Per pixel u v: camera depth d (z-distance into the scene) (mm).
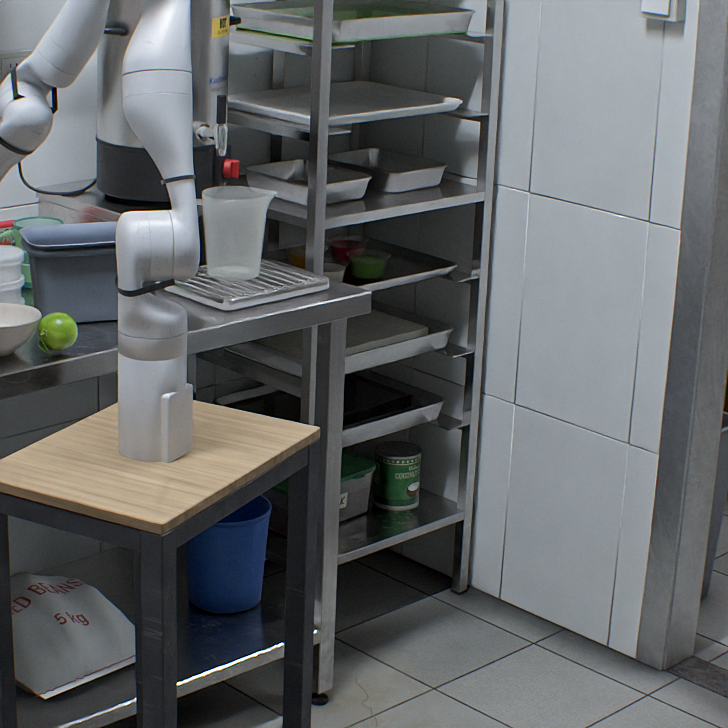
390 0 3537
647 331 3311
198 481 2229
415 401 3702
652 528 3393
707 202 3150
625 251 3313
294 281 3048
